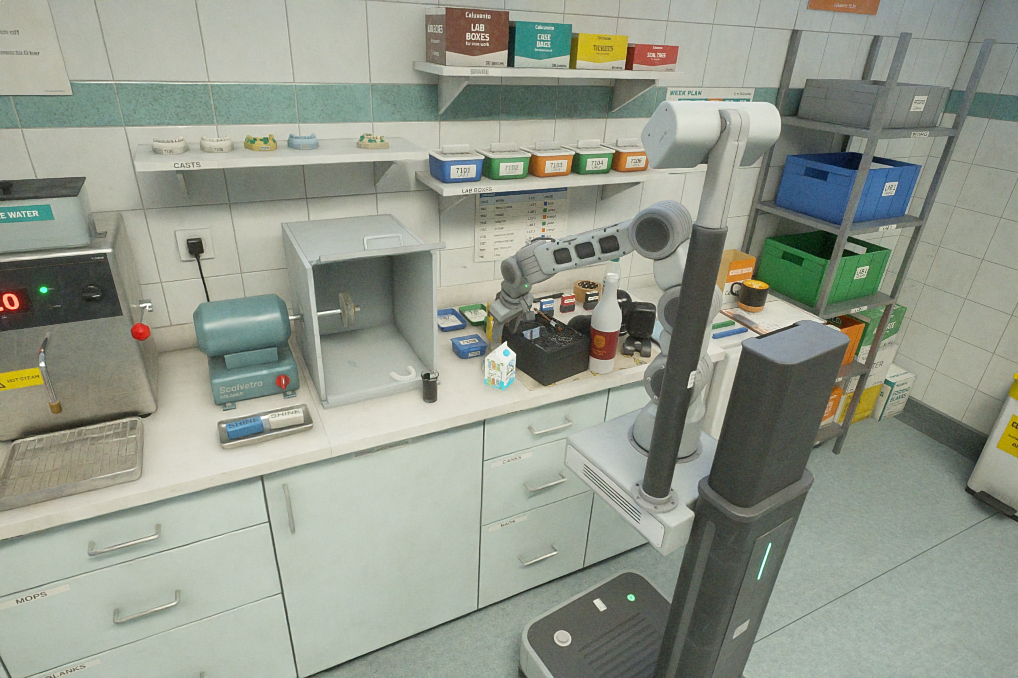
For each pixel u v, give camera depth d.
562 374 1.618
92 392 1.302
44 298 1.185
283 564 1.464
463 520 1.687
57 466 1.227
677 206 1.137
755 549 1.106
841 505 2.558
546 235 2.092
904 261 2.439
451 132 1.785
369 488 1.484
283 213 1.667
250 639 1.520
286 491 1.345
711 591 1.138
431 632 1.929
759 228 2.587
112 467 1.232
